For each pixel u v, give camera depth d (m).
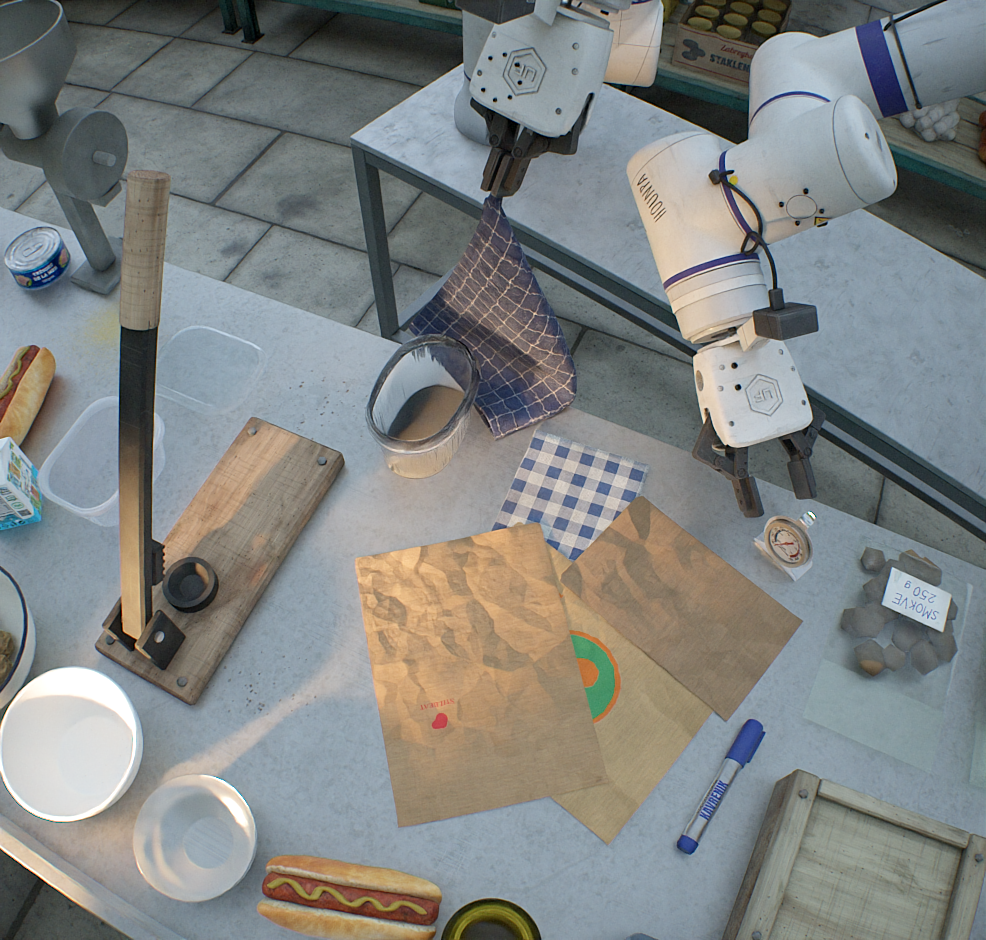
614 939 0.633
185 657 0.736
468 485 0.860
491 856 0.669
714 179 0.712
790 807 0.636
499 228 0.732
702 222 0.737
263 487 0.833
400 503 0.848
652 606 0.790
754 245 0.731
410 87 2.700
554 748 0.716
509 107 0.643
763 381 0.762
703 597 0.796
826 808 0.645
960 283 1.291
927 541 1.810
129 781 0.637
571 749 0.716
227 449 0.859
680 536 0.829
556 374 0.882
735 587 0.801
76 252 1.045
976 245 2.356
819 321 1.232
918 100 0.702
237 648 0.763
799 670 0.757
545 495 0.852
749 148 0.700
